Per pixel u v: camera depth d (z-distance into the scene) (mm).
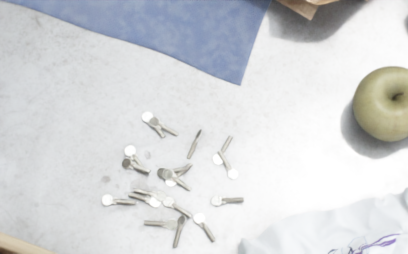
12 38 894
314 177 856
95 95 877
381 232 824
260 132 868
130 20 899
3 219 841
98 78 883
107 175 854
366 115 824
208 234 834
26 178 852
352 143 866
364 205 835
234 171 855
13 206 844
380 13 906
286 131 869
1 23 898
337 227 831
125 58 889
